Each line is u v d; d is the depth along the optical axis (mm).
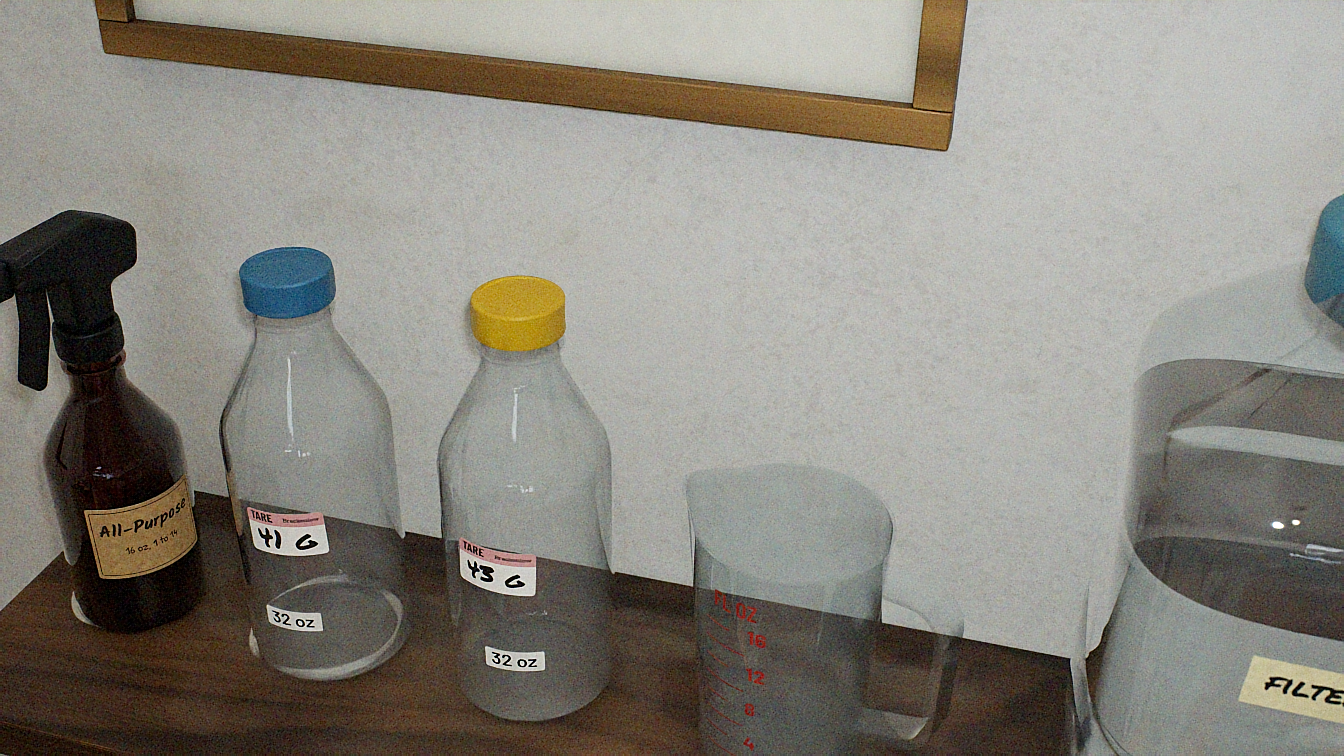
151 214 820
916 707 760
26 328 710
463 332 801
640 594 836
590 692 751
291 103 758
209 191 801
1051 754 733
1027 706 762
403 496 874
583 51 689
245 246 813
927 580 799
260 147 777
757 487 799
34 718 743
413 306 802
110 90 785
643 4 669
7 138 821
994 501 761
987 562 782
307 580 842
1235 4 607
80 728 737
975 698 767
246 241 811
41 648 788
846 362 744
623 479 821
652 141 712
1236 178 643
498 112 728
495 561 689
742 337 754
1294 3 600
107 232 719
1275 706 527
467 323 797
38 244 692
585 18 680
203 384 873
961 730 746
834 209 704
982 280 701
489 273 777
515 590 696
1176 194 654
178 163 797
